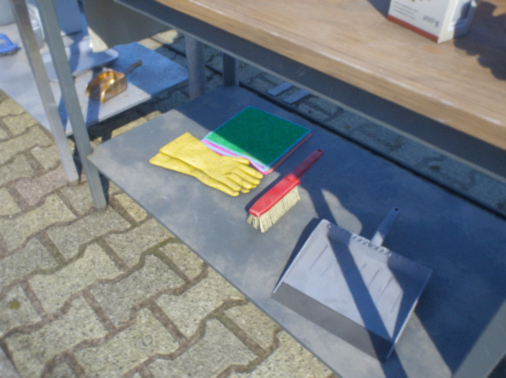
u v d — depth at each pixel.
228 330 1.119
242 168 1.206
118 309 1.166
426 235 1.050
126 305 1.175
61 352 1.083
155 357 1.072
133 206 1.447
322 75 0.516
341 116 1.816
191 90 1.590
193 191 1.170
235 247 1.029
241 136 1.329
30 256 1.300
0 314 1.159
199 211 1.116
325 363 0.829
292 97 1.909
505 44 0.472
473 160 0.431
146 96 1.560
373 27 0.507
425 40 0.481
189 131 1.368
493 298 0.922
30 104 1.529
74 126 1.213
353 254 1.007
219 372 1.042
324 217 1.096
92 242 1.341
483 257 1.001
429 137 0.453
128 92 1.581
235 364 1.057
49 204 1.458
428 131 0.451
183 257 1.291
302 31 0.502
